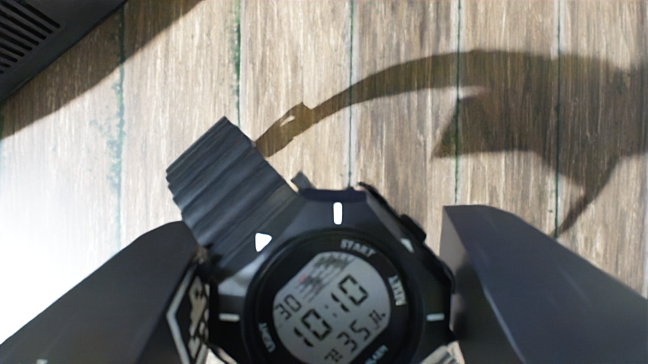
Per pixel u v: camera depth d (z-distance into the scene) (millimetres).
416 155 187
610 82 196
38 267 172
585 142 194
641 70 197
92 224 174
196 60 178
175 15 177
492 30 190
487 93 190
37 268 172
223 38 179
